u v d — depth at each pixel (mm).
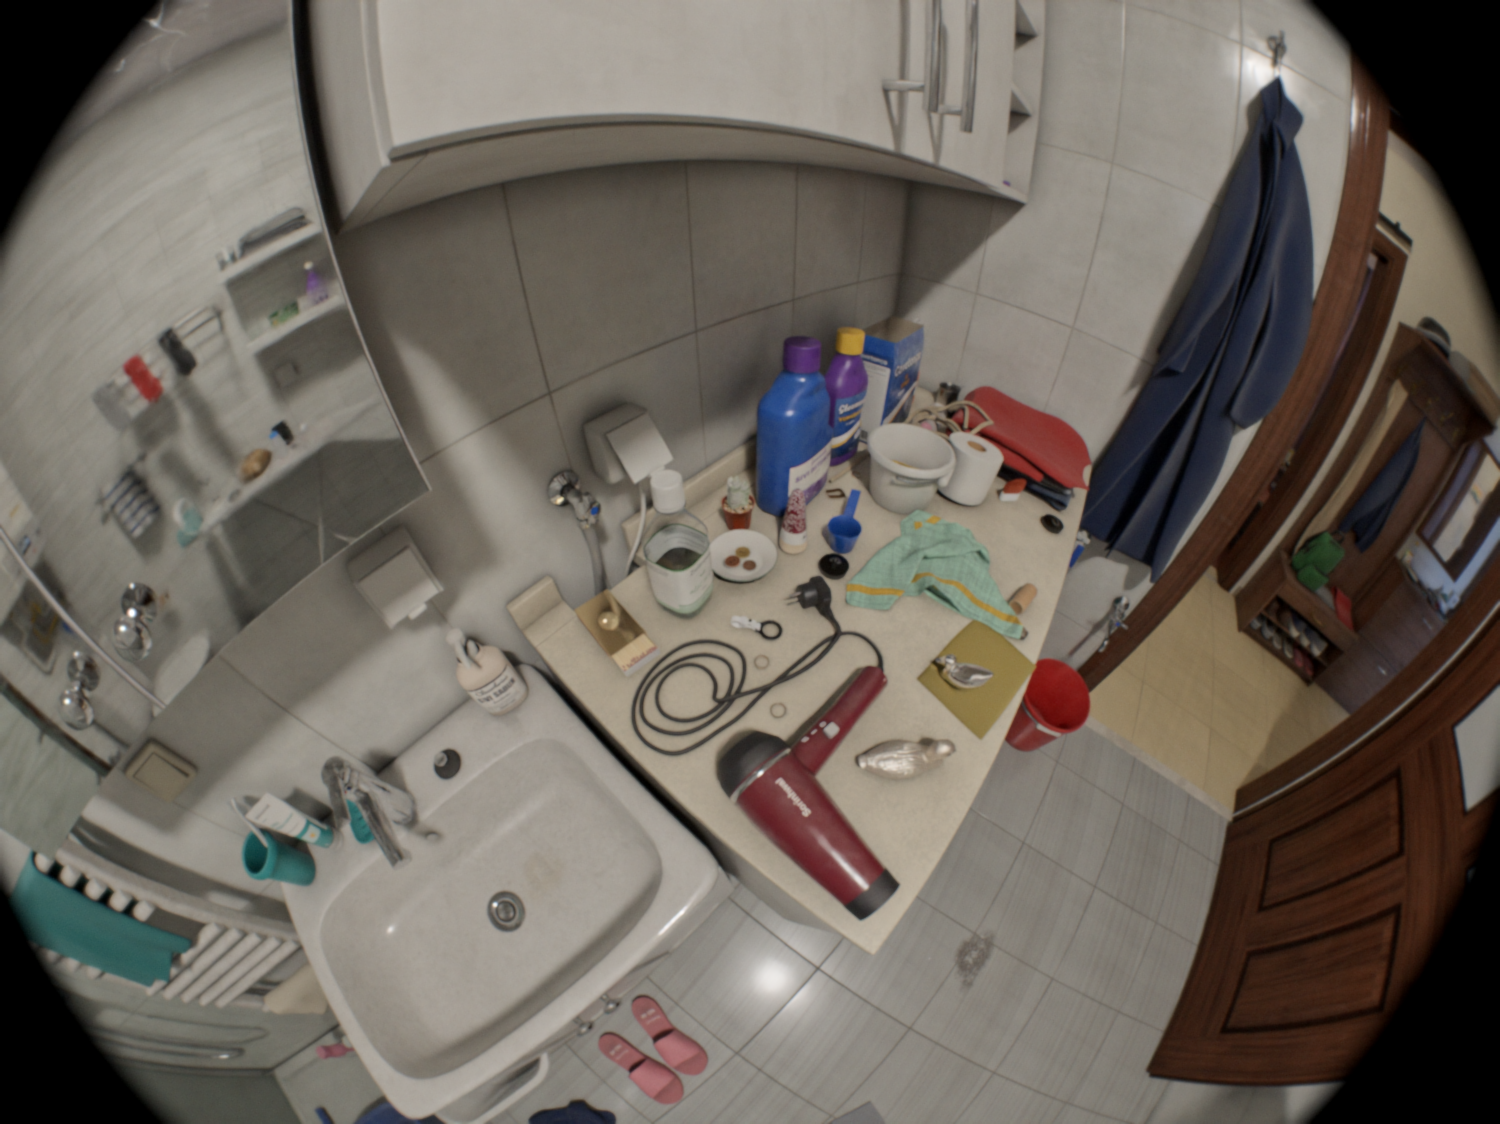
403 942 426
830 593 614
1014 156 596
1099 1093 413
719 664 582
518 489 527
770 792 391
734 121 165
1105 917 839
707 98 144
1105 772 1179
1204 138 292
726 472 826
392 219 257
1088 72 366
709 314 618
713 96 145
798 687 555
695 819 520
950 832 415
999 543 721
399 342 328
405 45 56
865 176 687
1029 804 1158
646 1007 811
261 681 326
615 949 385
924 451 792
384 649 460
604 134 158
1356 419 689
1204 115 256
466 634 560
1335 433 822
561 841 582
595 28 91
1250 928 471
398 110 71
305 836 361
